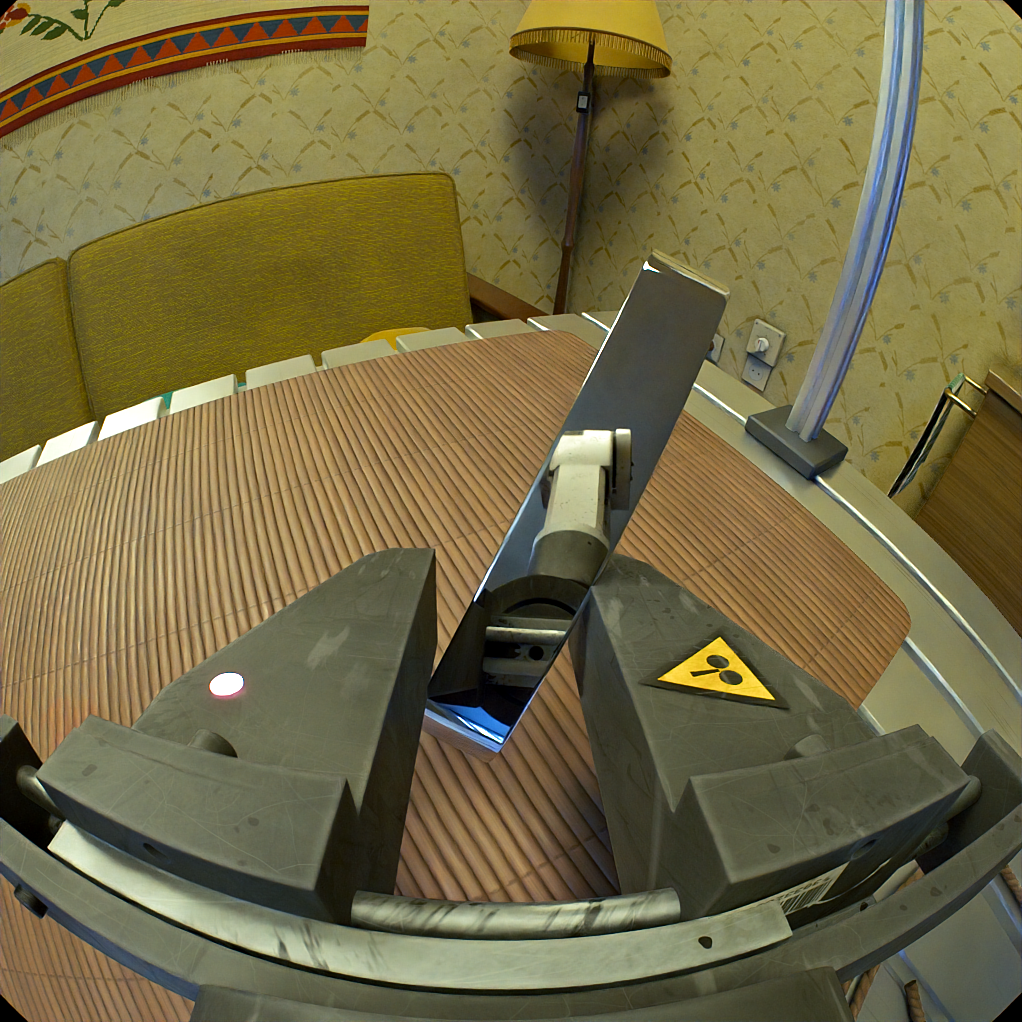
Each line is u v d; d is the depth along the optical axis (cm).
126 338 67.8
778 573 19.6
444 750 13.2
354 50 80.6
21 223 55.7
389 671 6.3
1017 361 53.8
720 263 117.6
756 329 114.5
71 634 13.4
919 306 72.3
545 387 30.1
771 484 24.7
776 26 60.6
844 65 54.3
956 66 30.0
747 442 28.4
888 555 21.5
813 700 5.6
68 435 24.0
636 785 5.3
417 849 10.8
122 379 69.8
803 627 17.4
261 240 76.1
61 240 68.1
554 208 150.0
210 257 71.6
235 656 6.2
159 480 20.9
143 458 22.1
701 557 20.1
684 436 27.4
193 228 67.3
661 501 22.7
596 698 8.0
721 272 118.6
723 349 129.0
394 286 95.0
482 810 11.9
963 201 50.1
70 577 15.4
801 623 17.5
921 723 13.7
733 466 25.6
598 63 101.9
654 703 5.8
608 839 11.3
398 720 6.2
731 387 34.4
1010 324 52.5
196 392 28.3
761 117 82.7
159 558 17.2
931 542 22.7
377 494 21.5
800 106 71.8
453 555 19.2
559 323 40.1
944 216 56.4
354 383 29.0
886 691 15.1
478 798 12.2
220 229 70.5
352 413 26.3
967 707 13.8
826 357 24.2
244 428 24.7
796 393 112.5
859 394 95.5
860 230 18.4
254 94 76.3
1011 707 13.2
